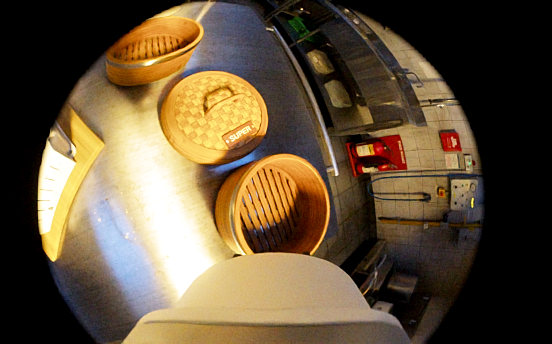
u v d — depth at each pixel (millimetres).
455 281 949
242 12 237
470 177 729
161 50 160
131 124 172
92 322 111
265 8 1225
